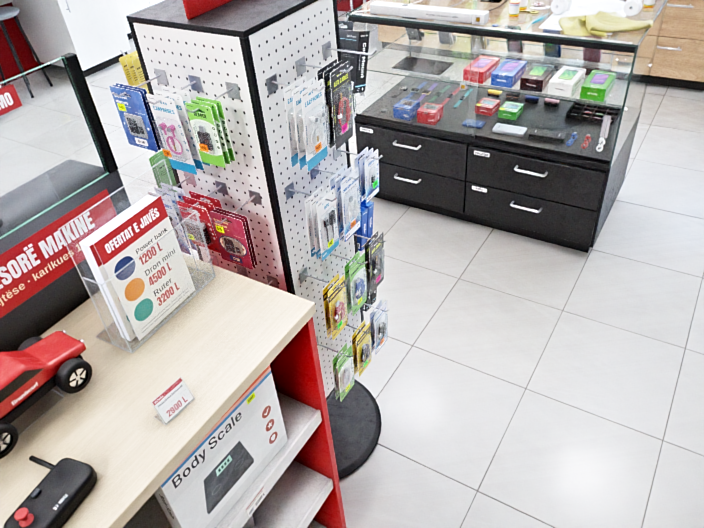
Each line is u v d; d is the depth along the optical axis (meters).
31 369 0.874
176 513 0.978
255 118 1.139
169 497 0.950
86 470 0.816
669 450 1.901
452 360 2.261
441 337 2.357
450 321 2.422
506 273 2.625
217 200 1.265
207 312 1.089
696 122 3.555
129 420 0.911
